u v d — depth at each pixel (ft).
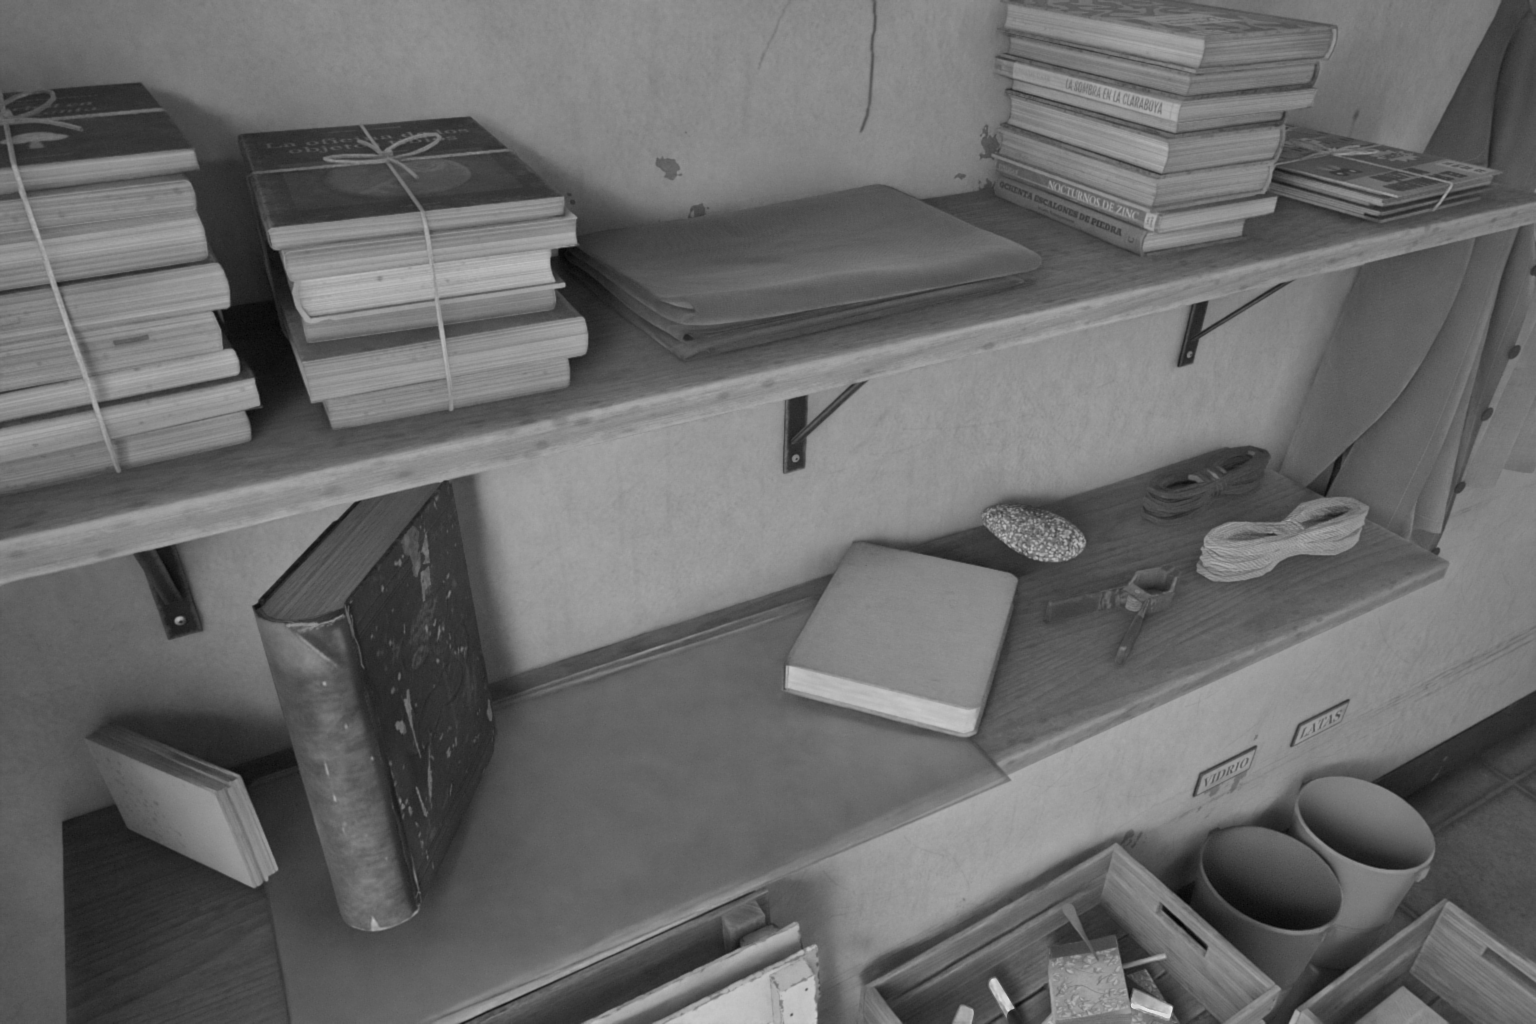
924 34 2.995
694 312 2.272
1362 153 3.337
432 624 2.573
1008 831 5.361
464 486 2.950
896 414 3.629
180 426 1.808
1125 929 5.841
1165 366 4.227
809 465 3.543
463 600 2.773
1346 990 6.147
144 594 2.654
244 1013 2.359
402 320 1.914
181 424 1.782
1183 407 4.413
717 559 3.538
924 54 3.025
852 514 3.752
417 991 2.410
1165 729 5.678
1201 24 2.600
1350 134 4.116
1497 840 7.734
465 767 2.800
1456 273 4.016
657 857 2.737
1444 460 4.472
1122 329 3.996
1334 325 4.675
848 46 2.897
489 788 2.929
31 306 1.594
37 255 1.582
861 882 4.909
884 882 5.008
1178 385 4.326
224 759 2.982
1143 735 5.588
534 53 2.507
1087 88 2.770
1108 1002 5.092
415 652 2.477
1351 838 7.006
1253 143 2.775
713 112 2.795
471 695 2.838
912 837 4.944
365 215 1.764
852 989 5.335
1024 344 3.776
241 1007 2.371
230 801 2.476
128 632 2.679
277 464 1.813
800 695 3.223
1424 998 6.627
